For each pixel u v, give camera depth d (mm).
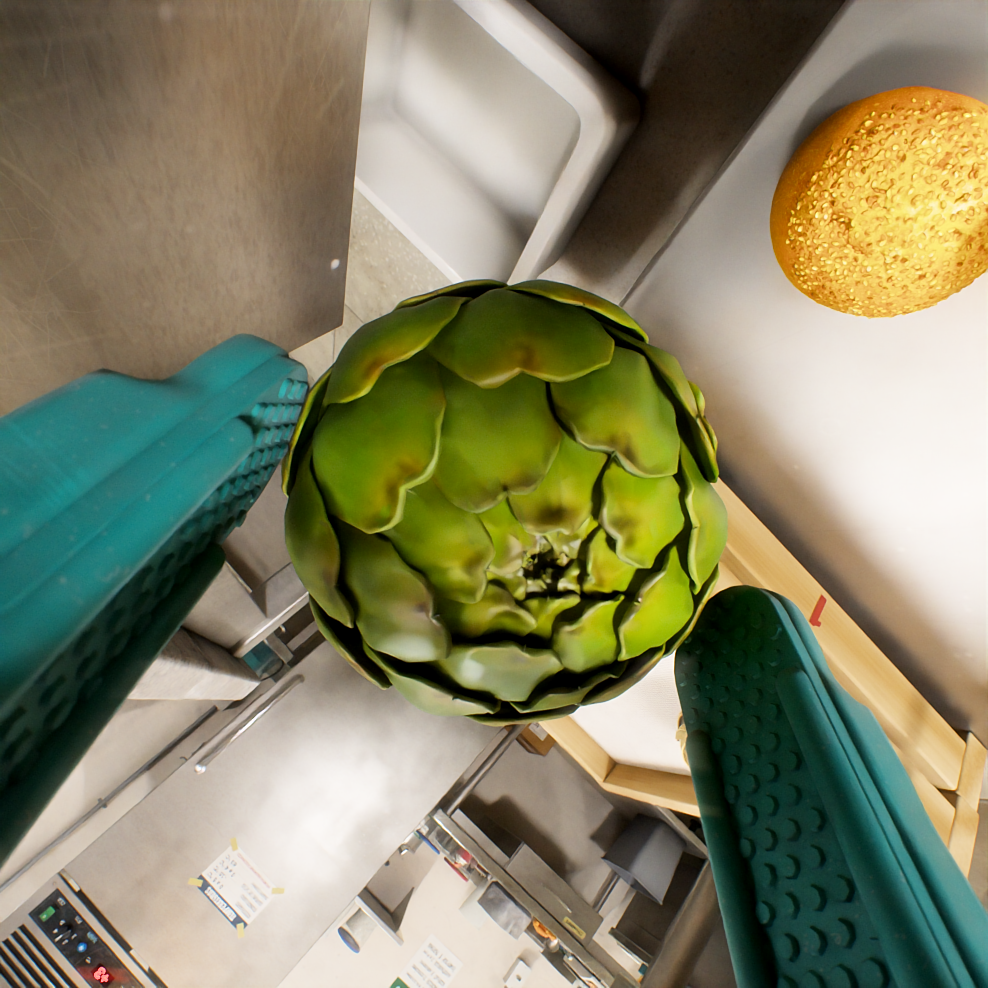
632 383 69
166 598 56
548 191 660
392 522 66
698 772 80
